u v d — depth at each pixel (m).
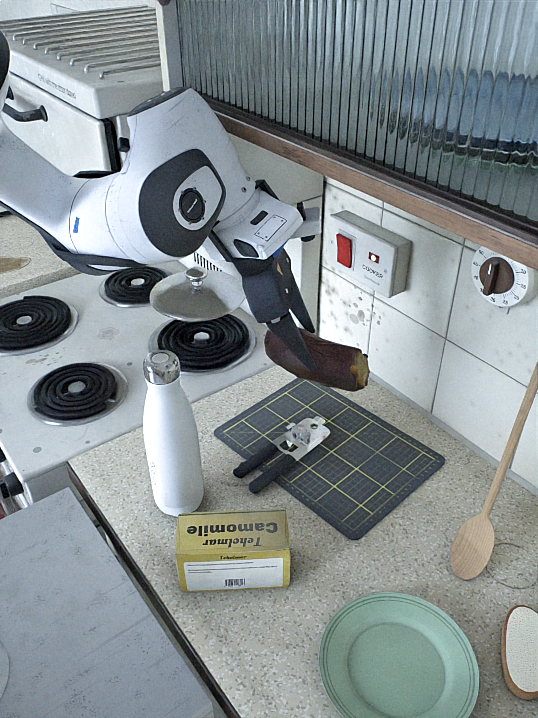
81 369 1.161
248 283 0.737
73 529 0.871
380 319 1.066
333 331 1.190
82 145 0.846
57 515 0.891
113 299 1.373
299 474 0.949
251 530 0.775
